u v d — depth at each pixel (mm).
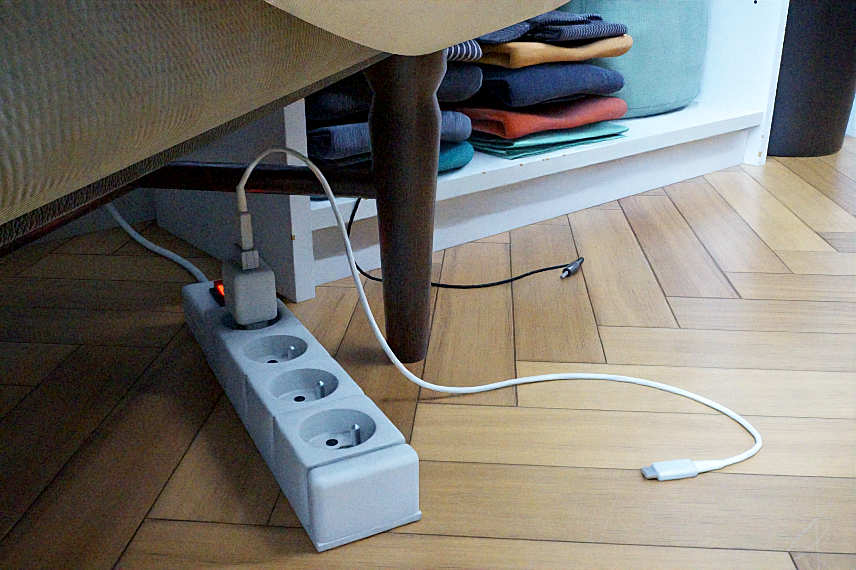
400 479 395
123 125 93
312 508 382
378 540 397
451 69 729
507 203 835
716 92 1134
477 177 771
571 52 826
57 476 446
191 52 104
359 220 716
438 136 516
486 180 780
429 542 396
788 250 791
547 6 193
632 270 741
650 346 596
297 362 484
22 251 793
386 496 395
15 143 75
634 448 472
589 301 674
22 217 112
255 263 523
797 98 1126
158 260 768
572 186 896
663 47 993
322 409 434
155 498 428
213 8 108
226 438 482
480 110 837
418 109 498
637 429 491
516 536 400
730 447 472
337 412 437
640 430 490
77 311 657
